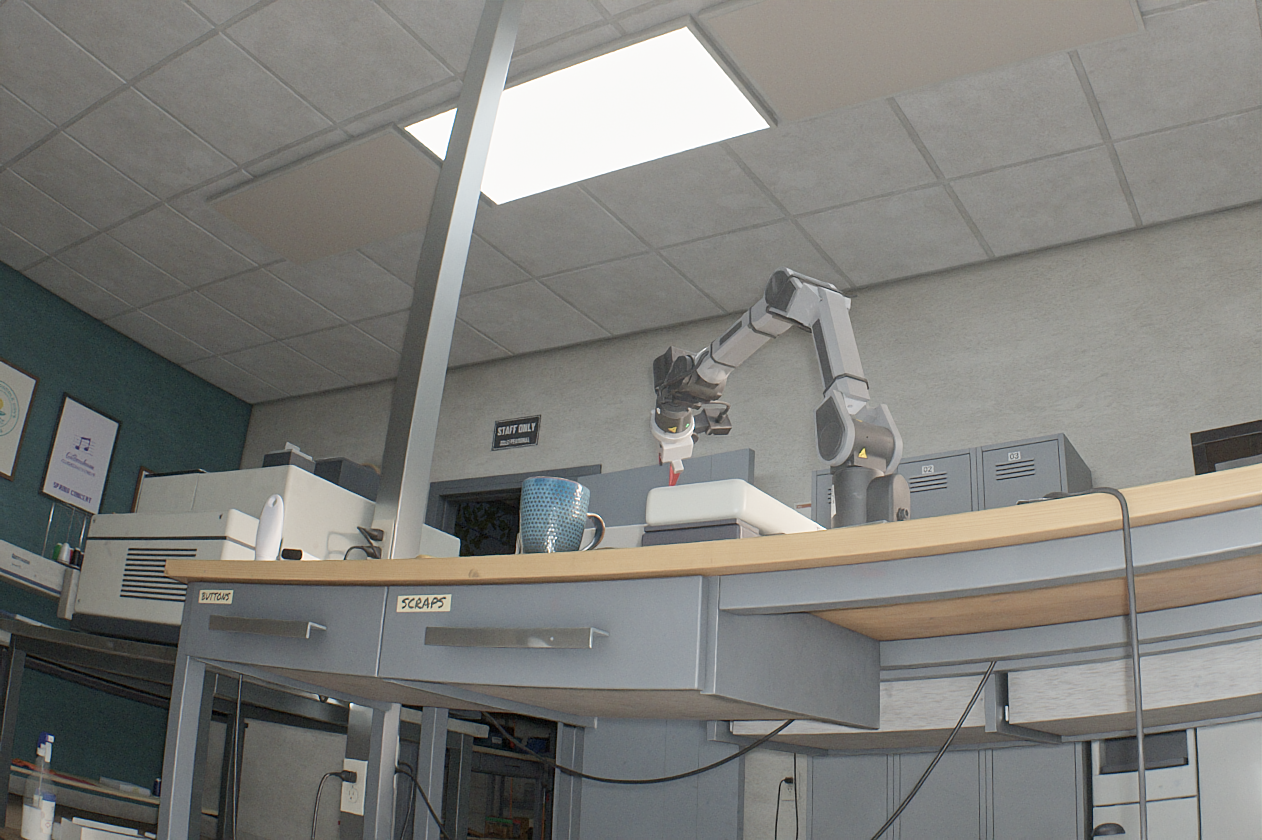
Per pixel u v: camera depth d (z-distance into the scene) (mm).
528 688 1263
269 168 3810
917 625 1391
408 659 1229
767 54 3234
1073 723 1620
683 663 1077
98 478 4842
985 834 2827
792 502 4196
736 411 4524
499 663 1171
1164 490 940
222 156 3739
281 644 1335
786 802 3561
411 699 1623
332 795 4370
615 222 4124
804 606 1086
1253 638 1408
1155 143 3636
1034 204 3981
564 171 3775
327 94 3427
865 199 3976
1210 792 2463
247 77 3333
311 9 3059
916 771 3019
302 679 1572
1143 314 3951
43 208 4076
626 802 3687
